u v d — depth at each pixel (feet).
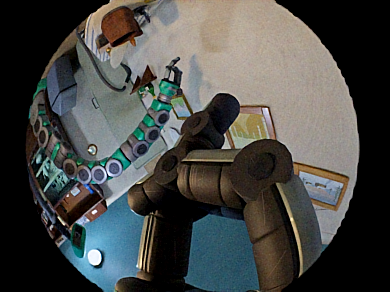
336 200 1.340
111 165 1.958
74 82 4.508
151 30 2.569
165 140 6.466
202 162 0.166
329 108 1.072
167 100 2.079
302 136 1.641
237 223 3.845
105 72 4.714
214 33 1.697
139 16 1.636
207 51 2.039
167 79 1.974
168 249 0.169
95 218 6.259
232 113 0.285
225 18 1.376
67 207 6.011
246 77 1.854
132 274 3.275
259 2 0.808
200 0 1.315
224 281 2.443
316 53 0.802
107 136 7.146
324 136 1.316
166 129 5.563
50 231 4.056
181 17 1.818
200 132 0.262
